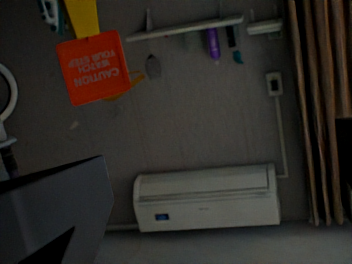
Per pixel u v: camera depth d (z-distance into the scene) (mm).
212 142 2601
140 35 2314
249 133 2538
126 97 2603
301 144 2503
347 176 84
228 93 2477
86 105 2671
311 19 2103
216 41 2294
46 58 2610
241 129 2538
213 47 2301
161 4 2370
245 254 2467
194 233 2751
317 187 2536
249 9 2294
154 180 2664
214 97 2500
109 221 2947
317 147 2274
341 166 87
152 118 2619
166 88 2535
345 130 81
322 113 2379
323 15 2062
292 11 2065
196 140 2616
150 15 2401
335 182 2315
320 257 2325
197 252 2569
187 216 2579
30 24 2553
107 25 2468
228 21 2188
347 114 2216
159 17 2397
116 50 1844
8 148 1187
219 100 2501
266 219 2490
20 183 67
